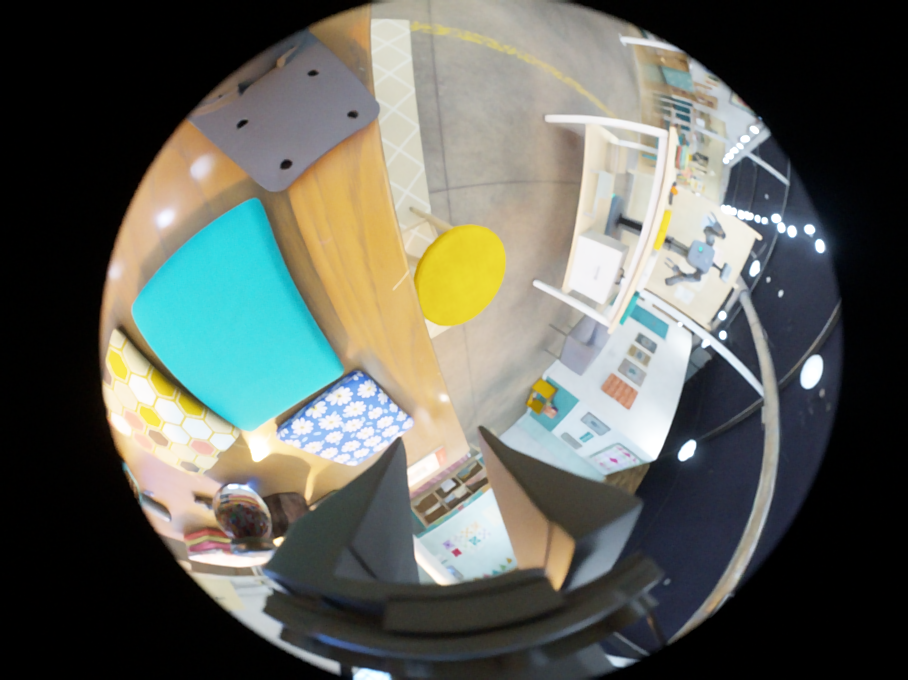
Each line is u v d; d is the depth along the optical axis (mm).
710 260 1009
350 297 124
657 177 558
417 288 485
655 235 772
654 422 3043
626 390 3585
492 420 3688
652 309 5272
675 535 1251
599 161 876
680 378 3566
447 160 689
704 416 2988
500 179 917
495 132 685
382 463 66
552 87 531
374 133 65
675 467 2865
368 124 56
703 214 1240
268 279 70
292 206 66
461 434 449
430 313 558
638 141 1464
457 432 422
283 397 107
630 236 2394
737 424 1610
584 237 1232
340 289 116
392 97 342
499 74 394
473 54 253
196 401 56
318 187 69
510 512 58
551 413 4377
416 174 659
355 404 162
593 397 3624
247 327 71
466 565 3019
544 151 922
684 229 1617
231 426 82
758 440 855
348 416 164
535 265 1650
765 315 1564
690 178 585
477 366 2009
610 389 3653
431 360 222
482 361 2016
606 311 5233
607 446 3595
